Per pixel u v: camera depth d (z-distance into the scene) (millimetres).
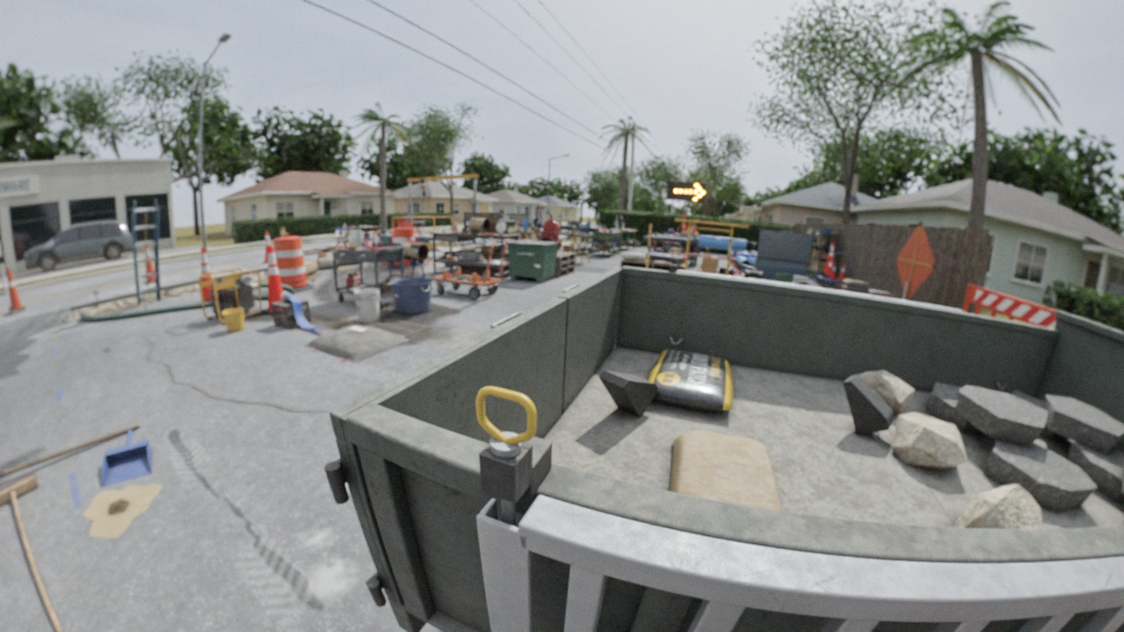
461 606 482
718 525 270
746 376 1570
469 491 345
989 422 803
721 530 264
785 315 1557
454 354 646
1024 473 600
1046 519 491
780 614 285
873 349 1422
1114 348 638
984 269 3383
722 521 274
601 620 375
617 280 1749
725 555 234
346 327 3583
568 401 1274
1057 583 115
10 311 2979
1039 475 564
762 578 209
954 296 3969
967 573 163
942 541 204
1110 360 653
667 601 299
